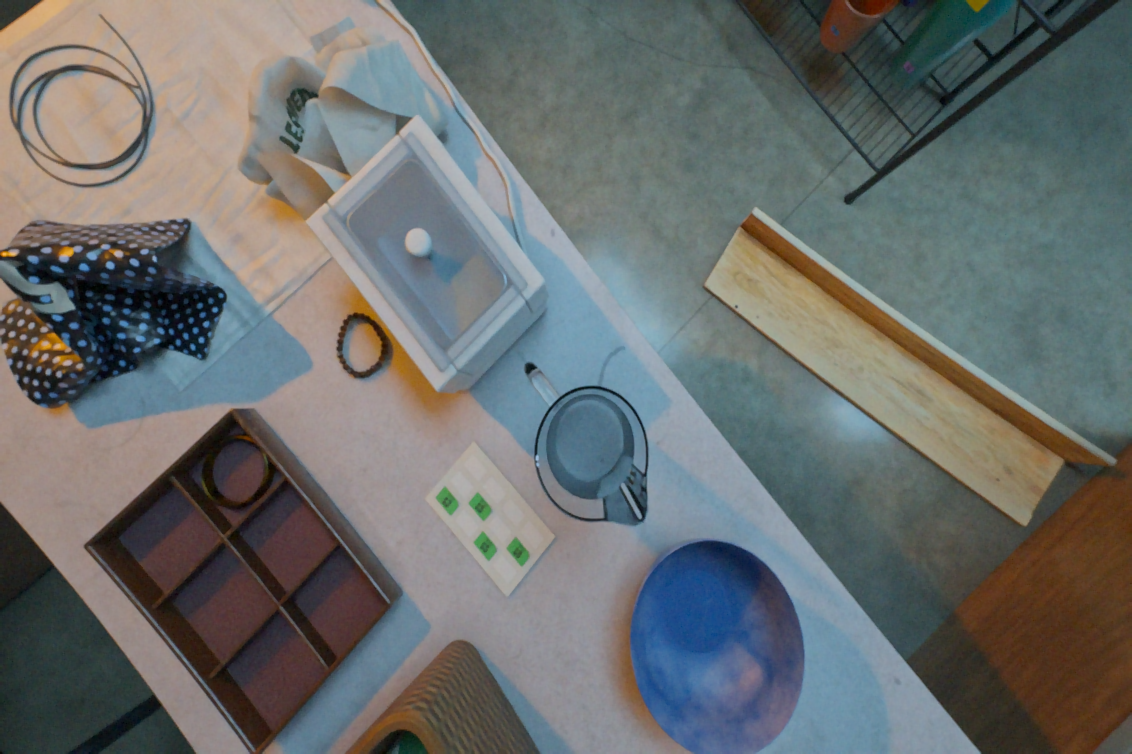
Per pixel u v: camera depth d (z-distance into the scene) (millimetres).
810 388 1435
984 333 1447
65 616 1394
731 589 491
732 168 1480
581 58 1503
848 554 1404
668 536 504
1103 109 1488
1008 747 1098
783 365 1440
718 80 1498
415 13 1510
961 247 1463
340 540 474
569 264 523
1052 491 1417
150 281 447
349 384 514
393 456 509
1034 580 1309
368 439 510
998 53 1323
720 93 1496
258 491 489
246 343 517
